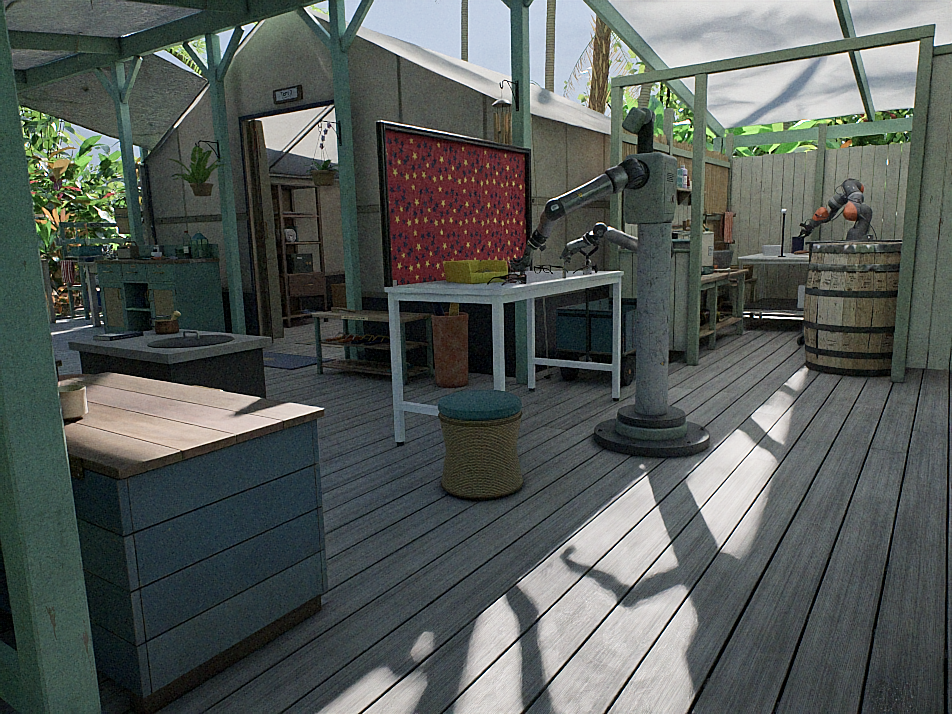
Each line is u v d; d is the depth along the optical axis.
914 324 4.269
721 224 7.411
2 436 1.106
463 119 4.749
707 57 5.960
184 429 1.597
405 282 3.298
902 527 2.273
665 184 2.983
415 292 3.074
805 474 2.779
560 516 2.426
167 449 1.445
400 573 2.045
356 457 3.143
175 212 6.812
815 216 7.045
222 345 3.327
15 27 5.646
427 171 3.376
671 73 4.830
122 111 6.723
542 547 2.190
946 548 2.261
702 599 1.858
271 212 6.387
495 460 2.584
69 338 7.499
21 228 1.094
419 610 1.845
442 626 1.762
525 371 4.537
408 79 4.953
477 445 2.553
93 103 8.412
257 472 1.616
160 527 1.422
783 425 3.475
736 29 5.379
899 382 4.344
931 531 2.239
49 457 1.154
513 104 4.274
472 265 3.503
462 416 2.529
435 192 3.442
